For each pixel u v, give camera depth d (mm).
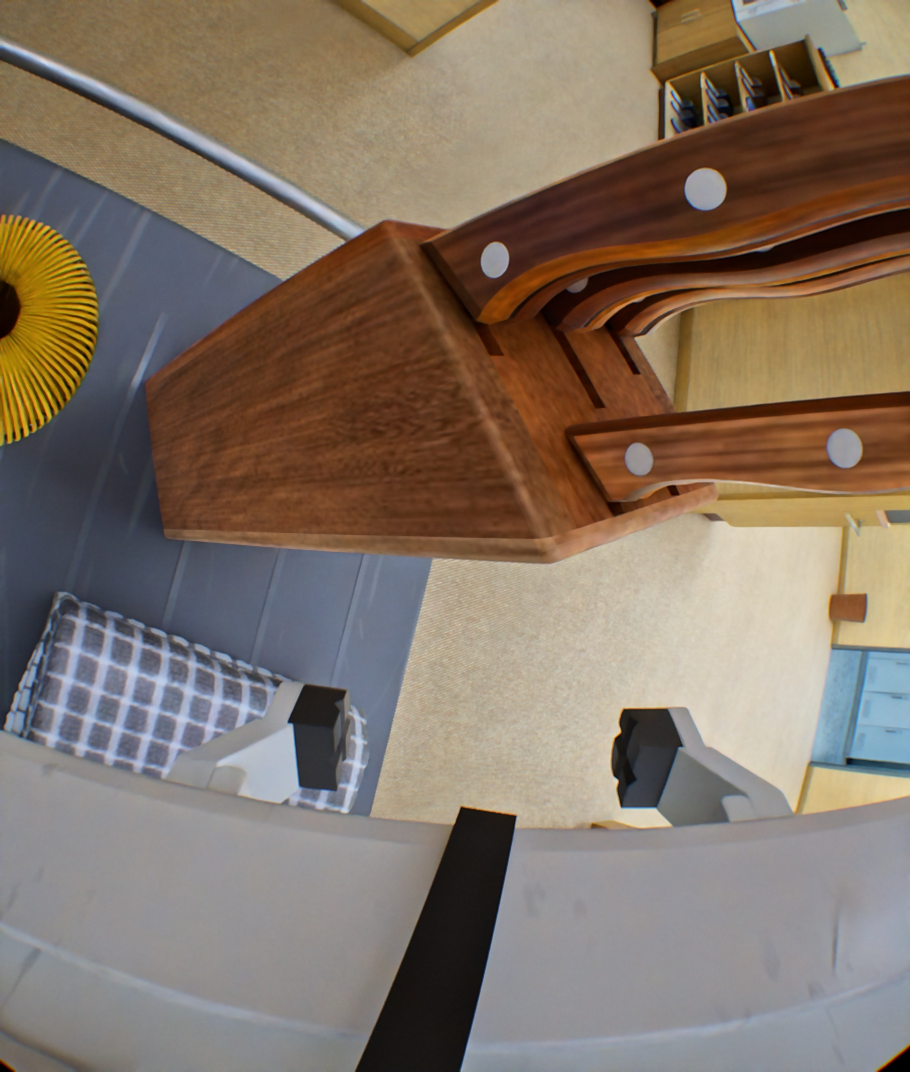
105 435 251
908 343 1651
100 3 867
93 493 247
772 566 3128
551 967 58
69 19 828
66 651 182
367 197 1386
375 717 347
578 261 100
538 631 1766
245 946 57
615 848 77
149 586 265
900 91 51
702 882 69
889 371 1691
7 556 219
